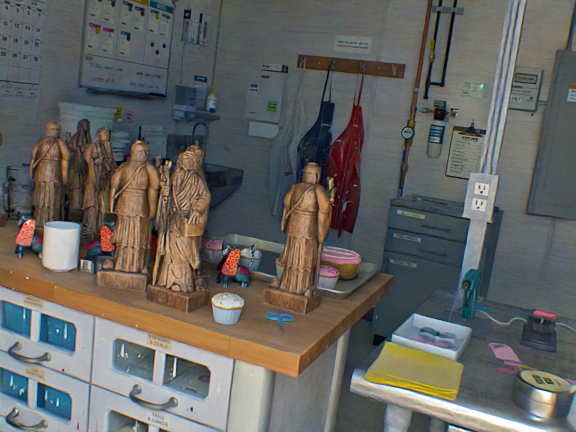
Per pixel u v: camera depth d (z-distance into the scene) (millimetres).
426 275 3503
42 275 1270
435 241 3463
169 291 1177
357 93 4090
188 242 1170
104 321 1217
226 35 4475
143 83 3850
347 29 4079
